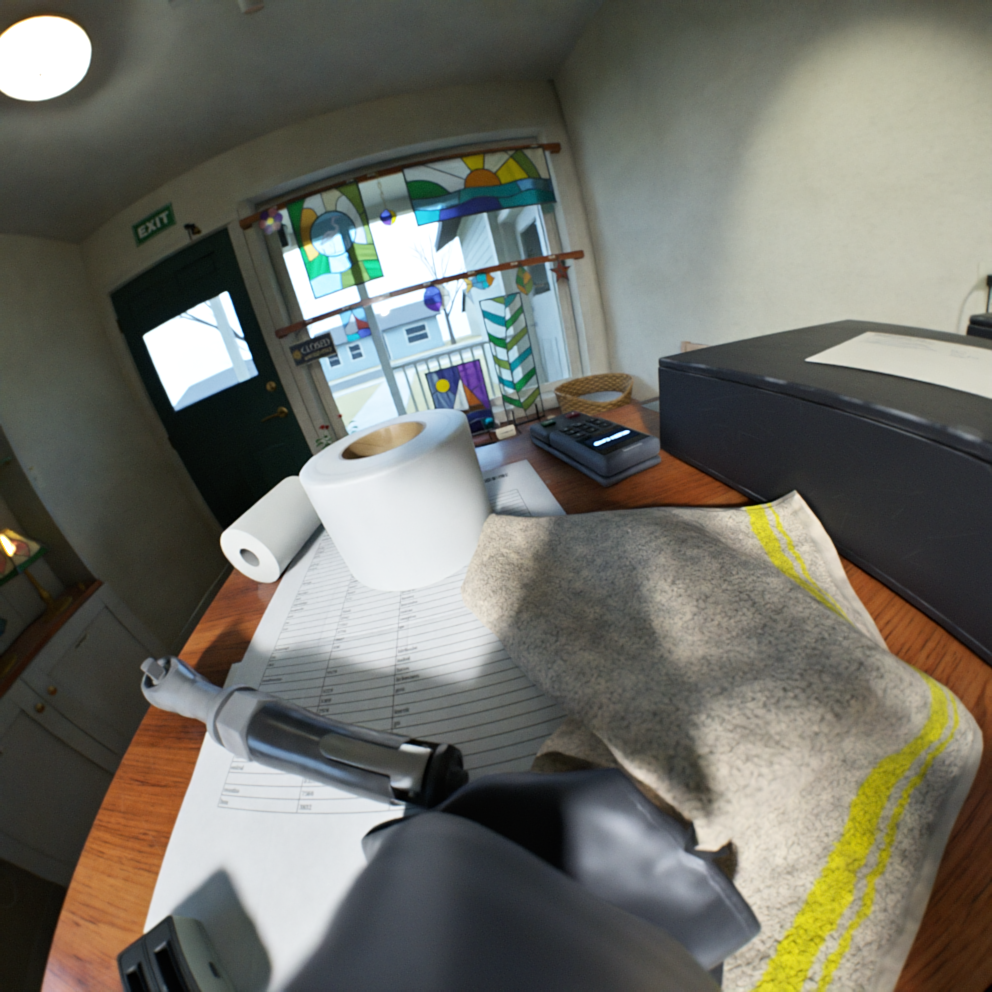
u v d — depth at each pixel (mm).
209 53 506
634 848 59
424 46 832
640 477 307
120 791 100
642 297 1387
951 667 63
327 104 1040
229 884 70
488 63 1004
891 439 105
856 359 167
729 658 94
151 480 1493
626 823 64
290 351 1490
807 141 427
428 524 227
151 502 1457
